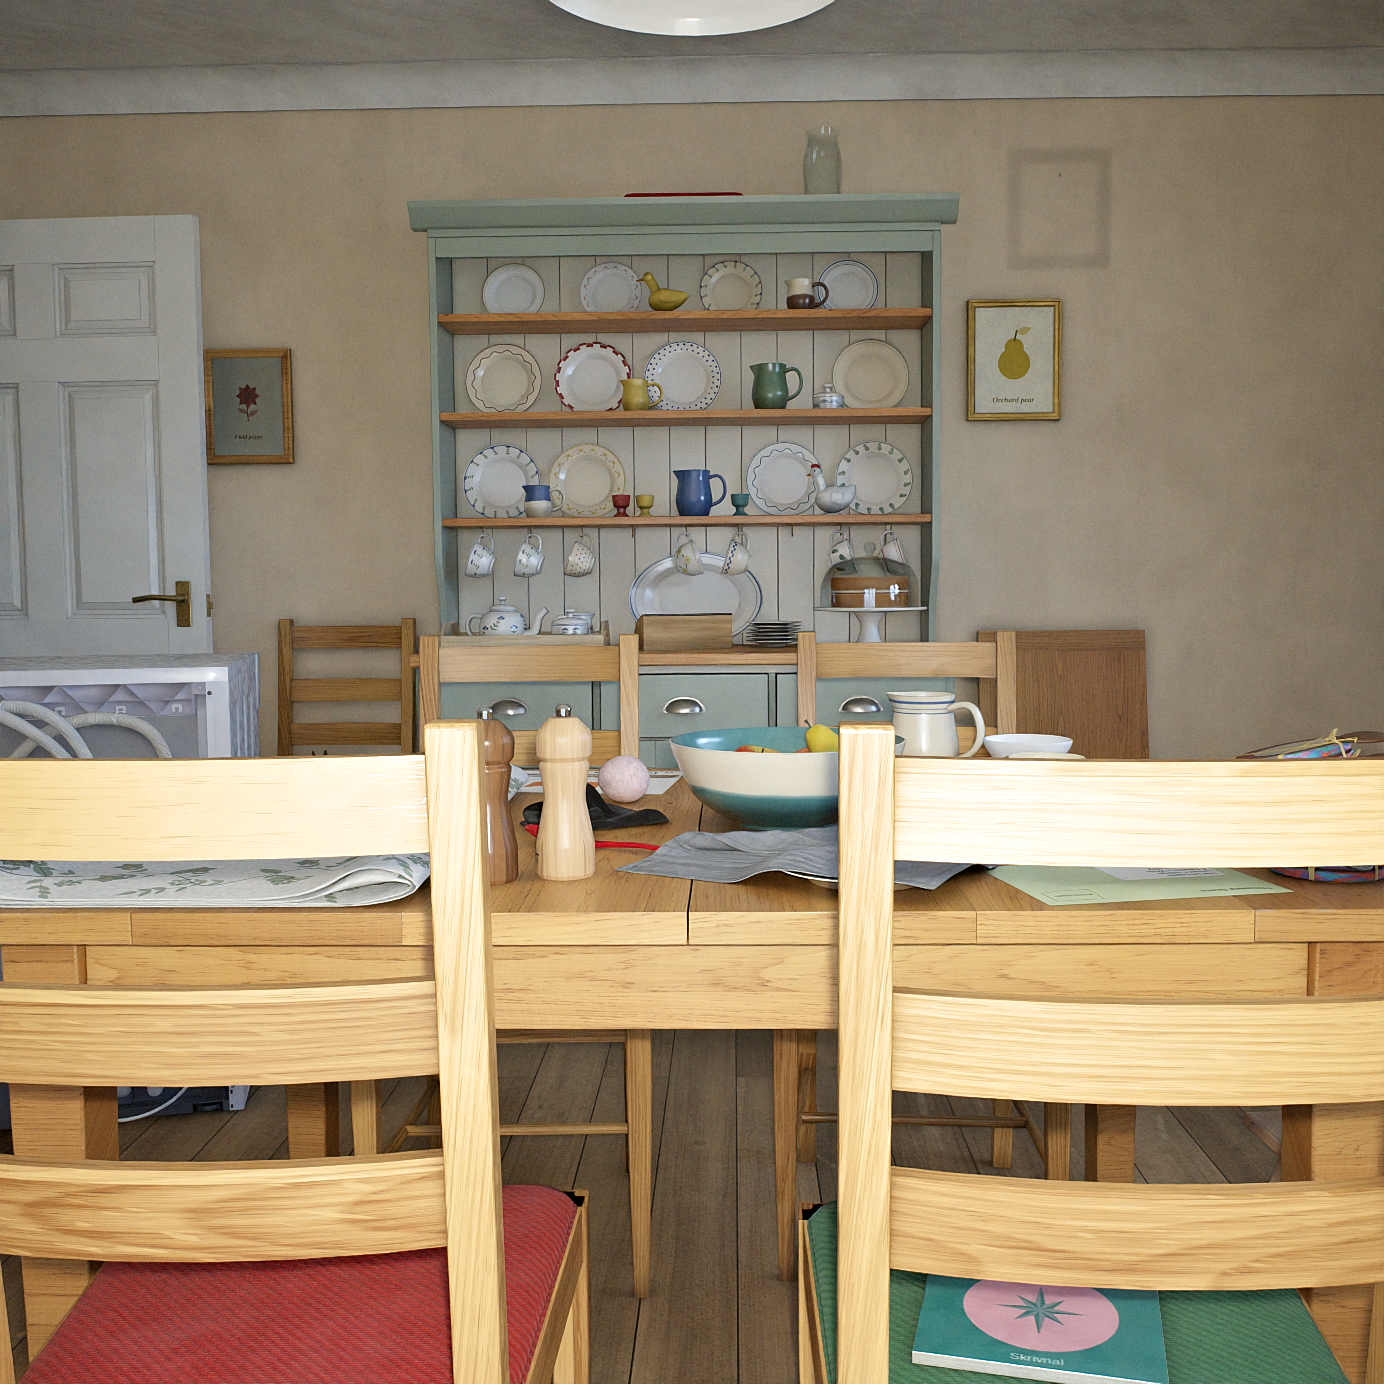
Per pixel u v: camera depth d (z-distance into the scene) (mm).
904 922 1133
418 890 1225
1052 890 1196
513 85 3627
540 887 1234
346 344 3707
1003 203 3641
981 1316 1035
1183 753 3739
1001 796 782
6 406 3603
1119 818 772
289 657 3714
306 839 819
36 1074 846
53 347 3577
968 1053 813
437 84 3628
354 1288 1105
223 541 3754
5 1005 845
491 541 3544
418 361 3706
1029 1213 826
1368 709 3719
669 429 3705
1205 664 3720
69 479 3615
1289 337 3650
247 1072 842
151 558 3612
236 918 1145
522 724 3303
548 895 1202
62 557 3618
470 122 3656
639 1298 1955
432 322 3472
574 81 3619
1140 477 3686
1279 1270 818
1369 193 3618
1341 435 3666
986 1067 811
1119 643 3683
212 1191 860
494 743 1236
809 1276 1166
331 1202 867
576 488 3670
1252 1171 2356
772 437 3669
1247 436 3672
